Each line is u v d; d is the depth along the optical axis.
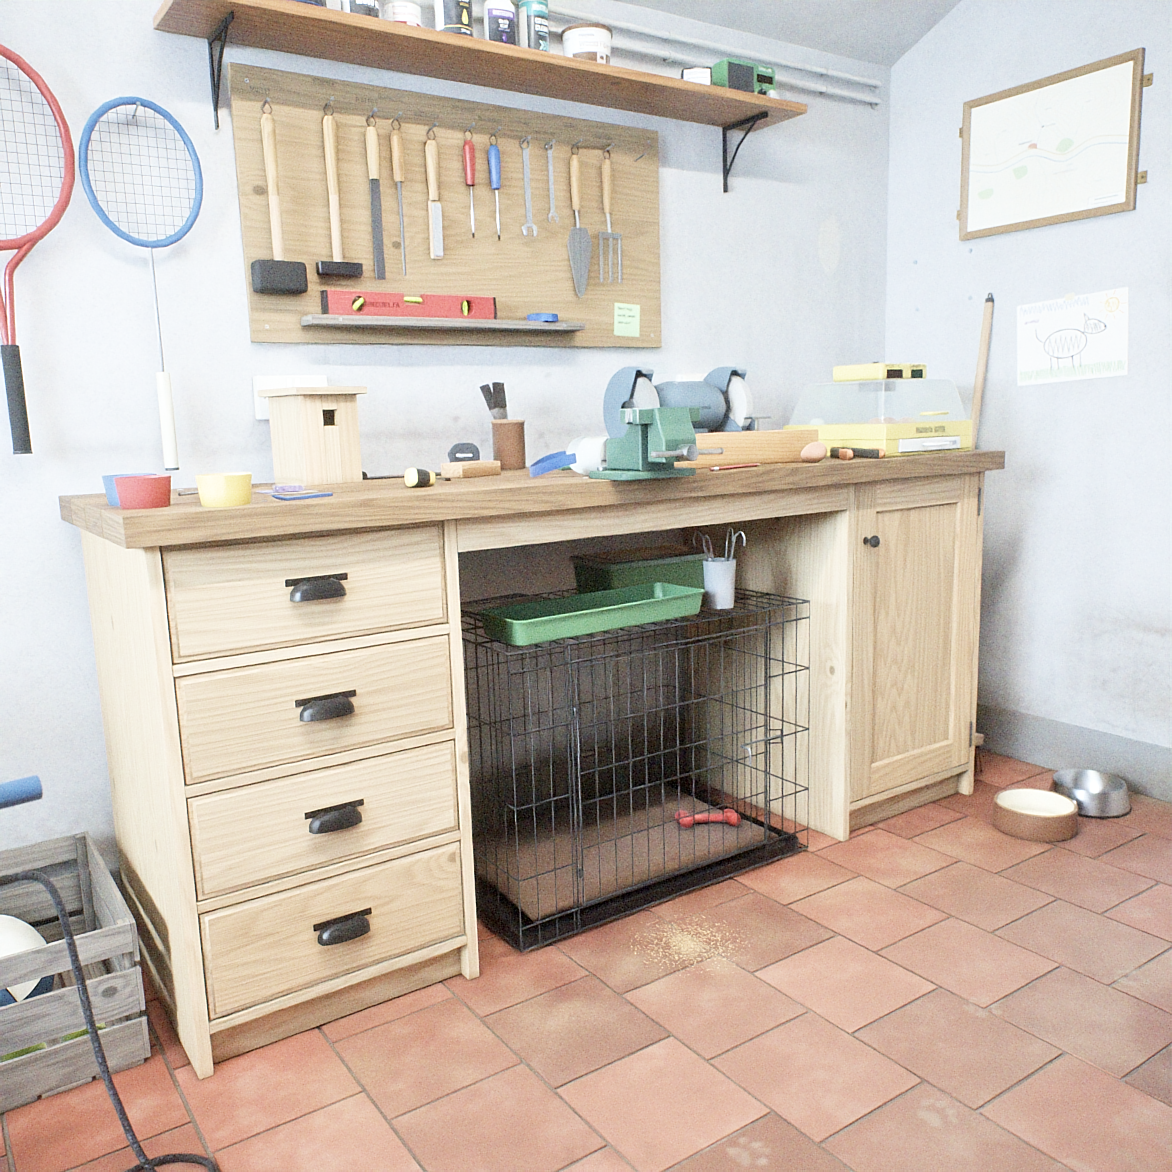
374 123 2.104
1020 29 2.638
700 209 2.645
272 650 1.565
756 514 2.094
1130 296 2.493
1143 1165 1.348
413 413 2.274
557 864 2.153
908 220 2.985
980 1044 1.614
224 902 1.570
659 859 2.180
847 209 2.943
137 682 1.608
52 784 1.953
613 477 1.824
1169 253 2.406
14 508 1.858
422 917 1.770
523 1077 1.567
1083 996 1.734
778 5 2.591
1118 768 2.647
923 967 1.839
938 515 2.438
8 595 1.869
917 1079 1.534
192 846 1.535
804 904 2.086
